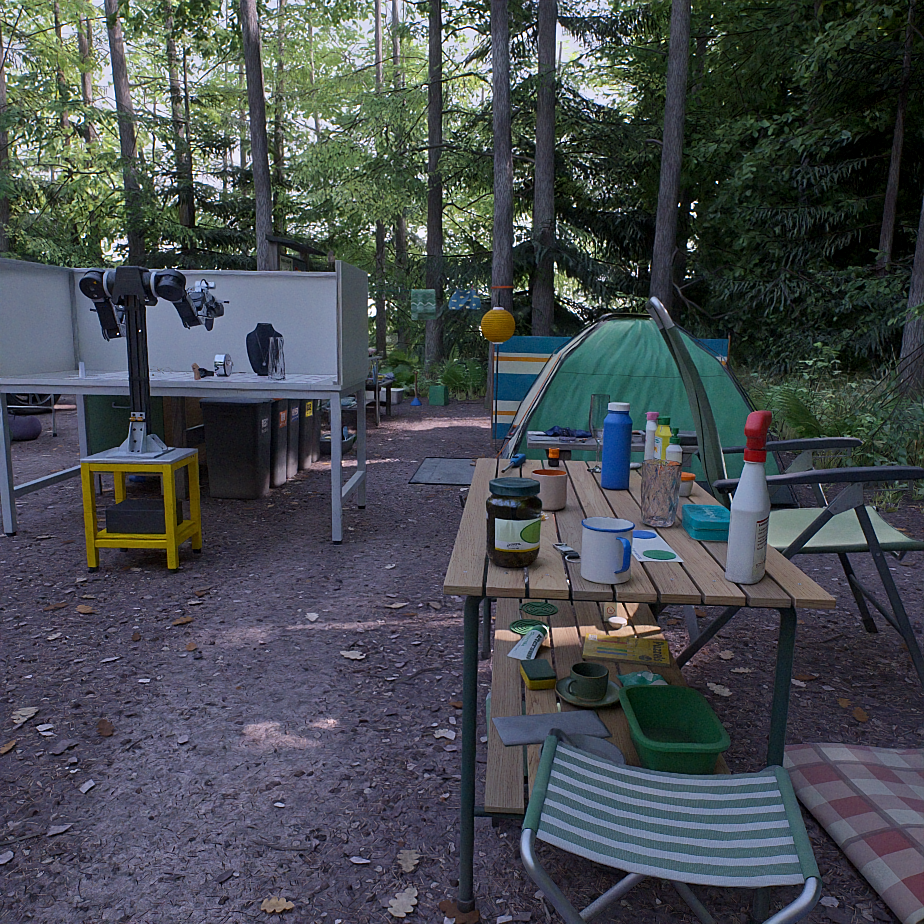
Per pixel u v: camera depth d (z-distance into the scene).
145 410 3.183
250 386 3.486
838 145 9.803
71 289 4.205
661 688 1.552
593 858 0.939
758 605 1.156
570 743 1.205
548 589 1.174
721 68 13.544
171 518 3.110
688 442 3.814
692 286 14.737
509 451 5.448
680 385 4.777
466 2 12.100
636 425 4.714
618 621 2.086
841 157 10.454
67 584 2.992
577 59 10.908
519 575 1.235
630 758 1.455
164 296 3.111
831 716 2.059
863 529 2.061
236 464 4.473
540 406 4.739
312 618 2.687
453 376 11.765
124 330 3.266
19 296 3.750
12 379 3.512
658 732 1.544
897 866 1.402
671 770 1.360
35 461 5.605
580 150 13.312
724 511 1.533
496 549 1.263
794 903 0.865
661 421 2.079
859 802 1.604
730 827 1.003
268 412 4.588
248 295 4.198
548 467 2.218
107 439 4.474
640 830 1.002
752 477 1.201
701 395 2.116
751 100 12.246
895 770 1.763
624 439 1.891
